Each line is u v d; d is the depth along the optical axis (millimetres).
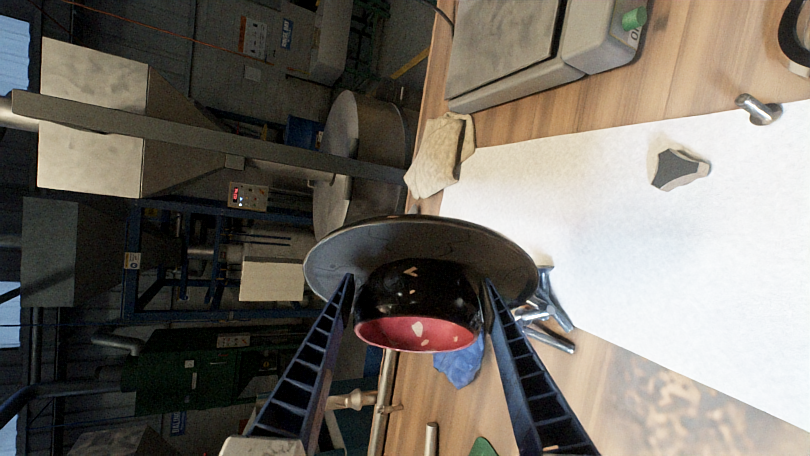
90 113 803
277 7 5536
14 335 4879
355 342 3603
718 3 262
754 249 226
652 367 279
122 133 837
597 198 335
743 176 237
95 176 991
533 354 147
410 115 1467
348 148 1283
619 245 309
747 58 243
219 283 5290
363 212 1313
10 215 4587
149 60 4966
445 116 595
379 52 3811
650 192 291
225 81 5427
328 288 246
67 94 936
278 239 4620
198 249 4514
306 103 6022
